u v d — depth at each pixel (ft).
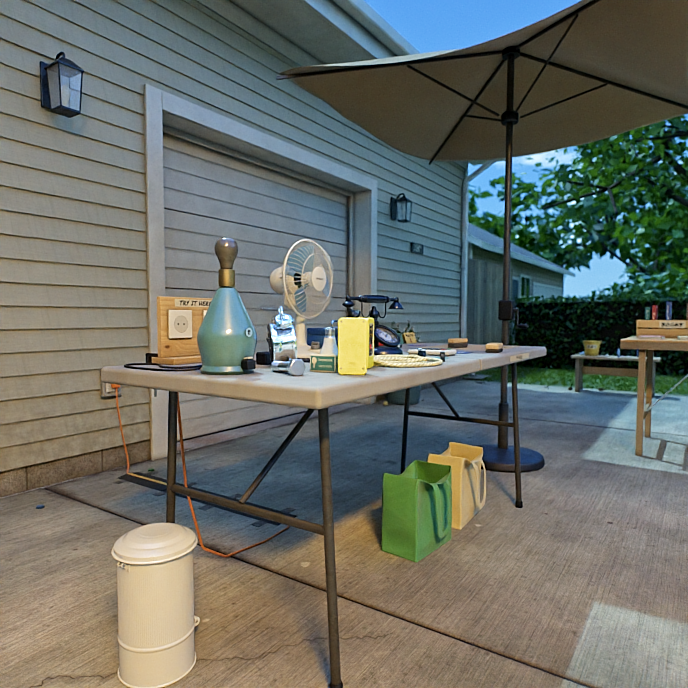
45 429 8.903
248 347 4.124
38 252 8.704
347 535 6.965
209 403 12.825
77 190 9.208
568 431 13.372
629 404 17.568
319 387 3.381
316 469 9.985
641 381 10.923
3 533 7.007
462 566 6.104
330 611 3.981
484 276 28.648
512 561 6.232
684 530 7.152
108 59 9.575
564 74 10.577
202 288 12.522
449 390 20.857
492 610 5.188
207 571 5.972
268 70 13.077
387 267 18.253
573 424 14.252
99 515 7.649
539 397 19.072
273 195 14.450
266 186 14.209
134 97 10.075
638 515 7.692
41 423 8.861
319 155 14.908
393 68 9.932
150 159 10.261
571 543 6.733
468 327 26.972
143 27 10.158
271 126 13.204
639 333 11.917
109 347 9.791
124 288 10.041
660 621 5.006
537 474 9.696
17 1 8.330
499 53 10.043
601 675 4.248
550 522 7.422
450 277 22.798
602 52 8.977
